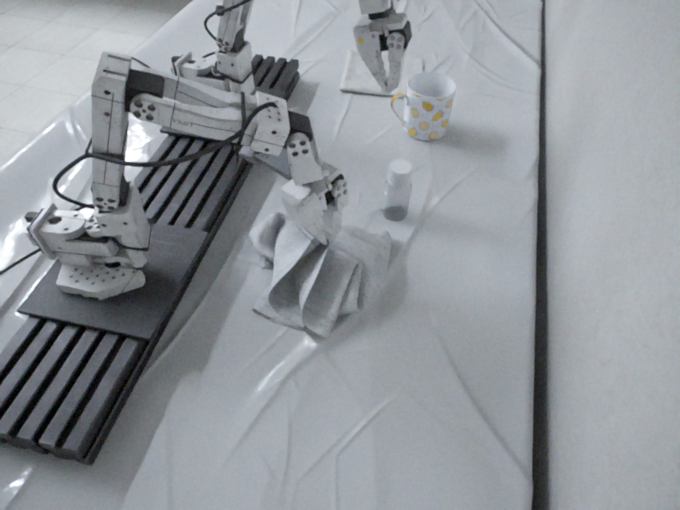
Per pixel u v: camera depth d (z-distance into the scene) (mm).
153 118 407
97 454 475
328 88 930
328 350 560
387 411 514
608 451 365
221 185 681
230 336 569
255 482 465
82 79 2304
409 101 789
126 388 508
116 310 534
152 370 538
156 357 548
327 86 935
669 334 316
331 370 543
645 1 495
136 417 504
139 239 513
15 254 642
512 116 870
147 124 839
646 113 431
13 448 480
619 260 420
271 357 553
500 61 1009
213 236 664
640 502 307
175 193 678
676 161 357
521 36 1076
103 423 482
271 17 1125
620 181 457
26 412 468
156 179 685
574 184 606
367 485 465
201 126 418
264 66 898
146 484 462
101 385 483
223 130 427
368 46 622
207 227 639
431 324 586
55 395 475
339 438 494
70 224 516
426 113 783
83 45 2520
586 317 468
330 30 1090
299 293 584
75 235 515
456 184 755
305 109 882
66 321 524
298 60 918
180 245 598
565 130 712
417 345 568
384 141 825
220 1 1161
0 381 490
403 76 958
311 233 543
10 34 2578
